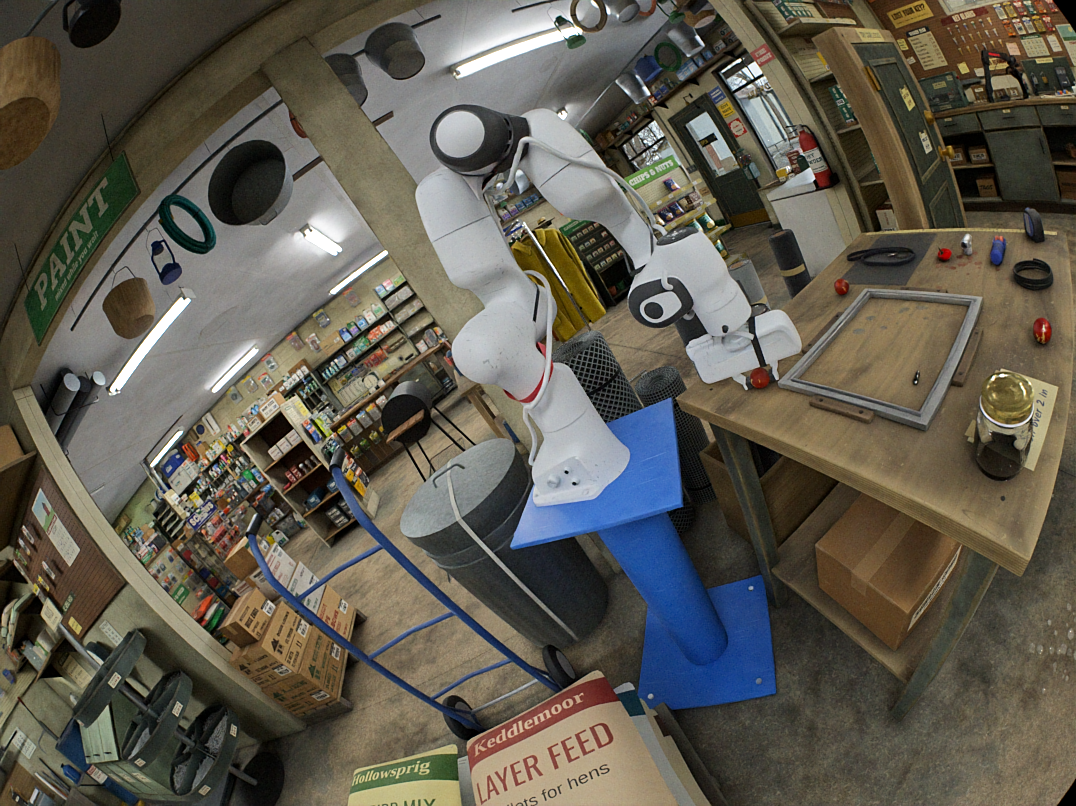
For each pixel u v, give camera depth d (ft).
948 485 0.780
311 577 6.949
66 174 2.046
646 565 2.552
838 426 1.416
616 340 13.719
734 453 2.459
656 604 2.782
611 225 2.041
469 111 1.379
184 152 3.098
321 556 12.594
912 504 0.892
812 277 7.242
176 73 2.391
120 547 3.978
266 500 16.961
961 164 4.118
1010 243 0.941
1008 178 2.633
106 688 2.280
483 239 1.860
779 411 1.789
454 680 4.835
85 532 3.425
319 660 5.400
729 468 2.623
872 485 1.097
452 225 1.800
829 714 1.848
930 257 1.630
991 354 0.857
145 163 2.714
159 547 10.852
